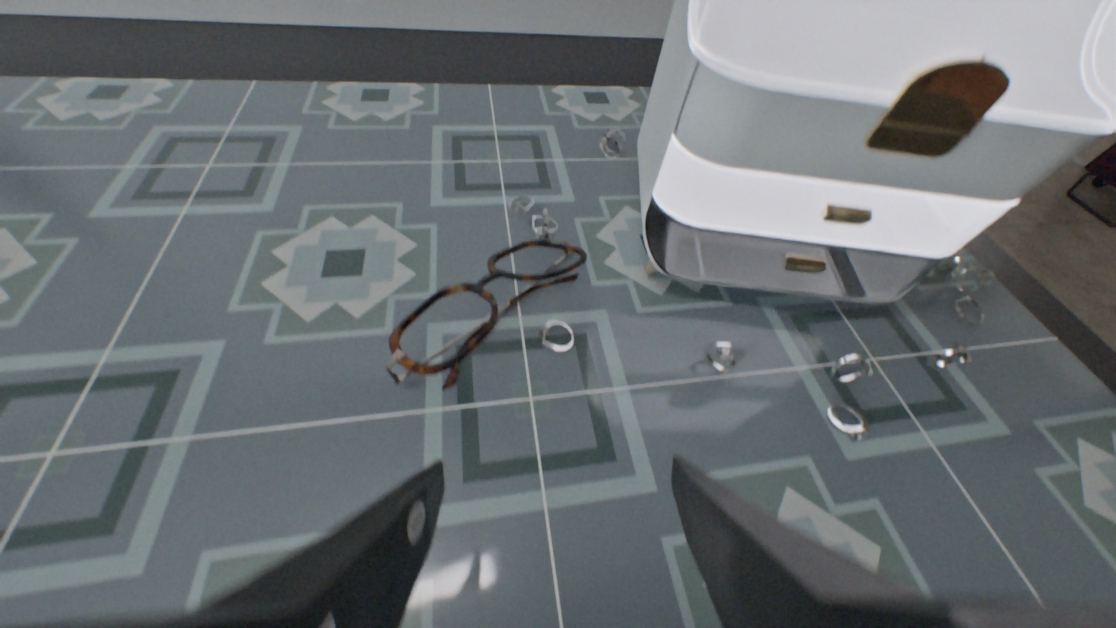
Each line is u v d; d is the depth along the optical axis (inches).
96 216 11.33
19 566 6.75
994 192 7.95
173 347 9.26
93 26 17.66
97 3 17.78
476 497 8.00
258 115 14.84
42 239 10.70
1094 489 9.29
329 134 14.56
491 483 8.18
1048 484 9.25
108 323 9.46
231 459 8.00
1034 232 65.10
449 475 8.19
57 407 8.27
